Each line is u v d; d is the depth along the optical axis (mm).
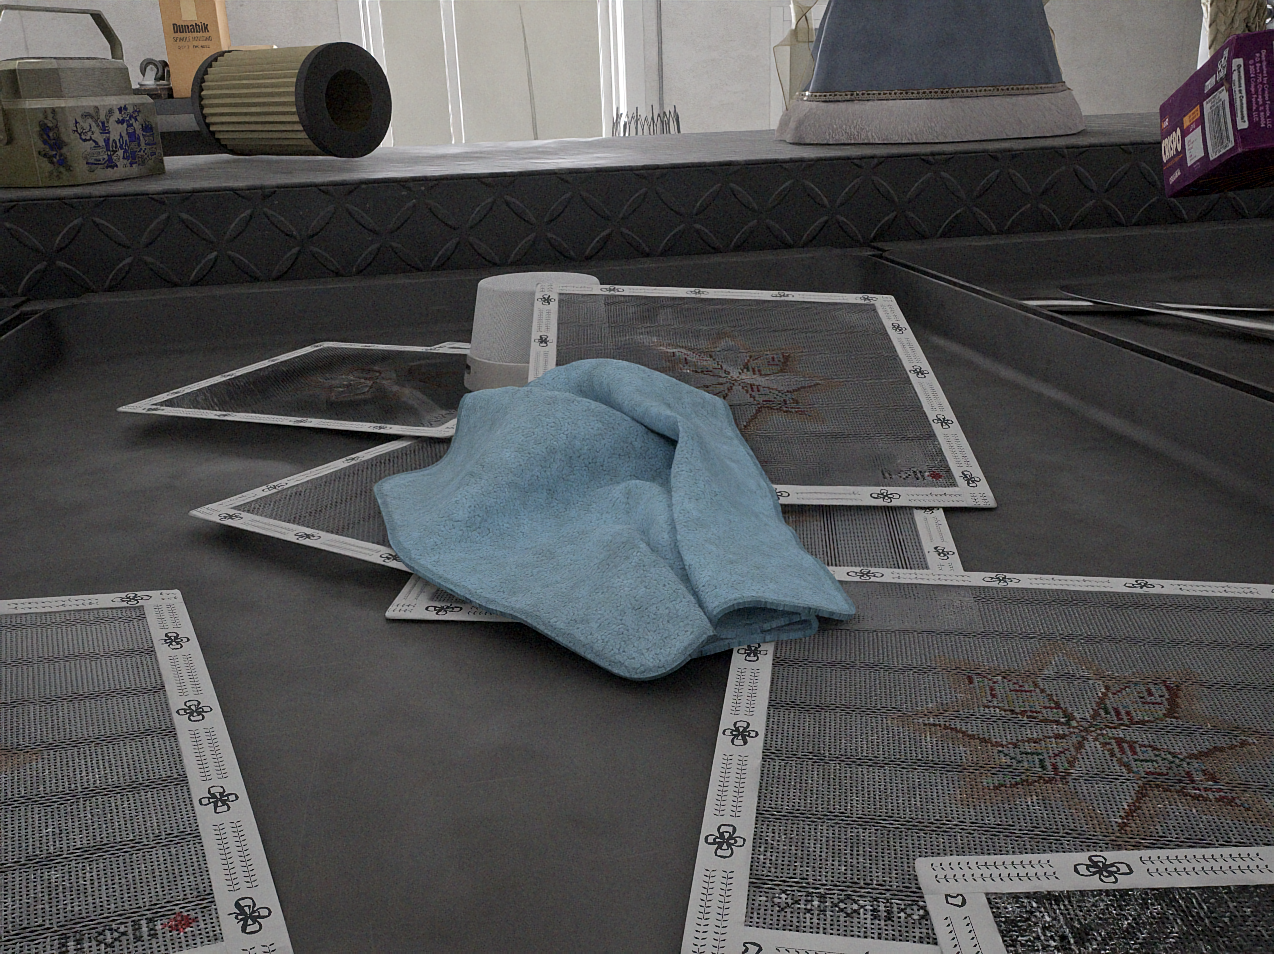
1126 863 256
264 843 282
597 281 651
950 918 242
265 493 502
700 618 350
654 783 300
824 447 555
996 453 544
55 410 680
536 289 621
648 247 924
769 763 301
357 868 271
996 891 249
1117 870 254
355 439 602
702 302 620
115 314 820
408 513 465
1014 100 1042
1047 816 277
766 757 304
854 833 273
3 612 373
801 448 504
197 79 1139
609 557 383
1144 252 960
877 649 358
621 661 348
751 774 296
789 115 1130
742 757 303
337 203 869
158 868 274
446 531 426
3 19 4323
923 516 465
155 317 825
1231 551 427
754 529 419
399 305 854
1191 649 351
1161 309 794
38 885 255
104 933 244
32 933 241
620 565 376
